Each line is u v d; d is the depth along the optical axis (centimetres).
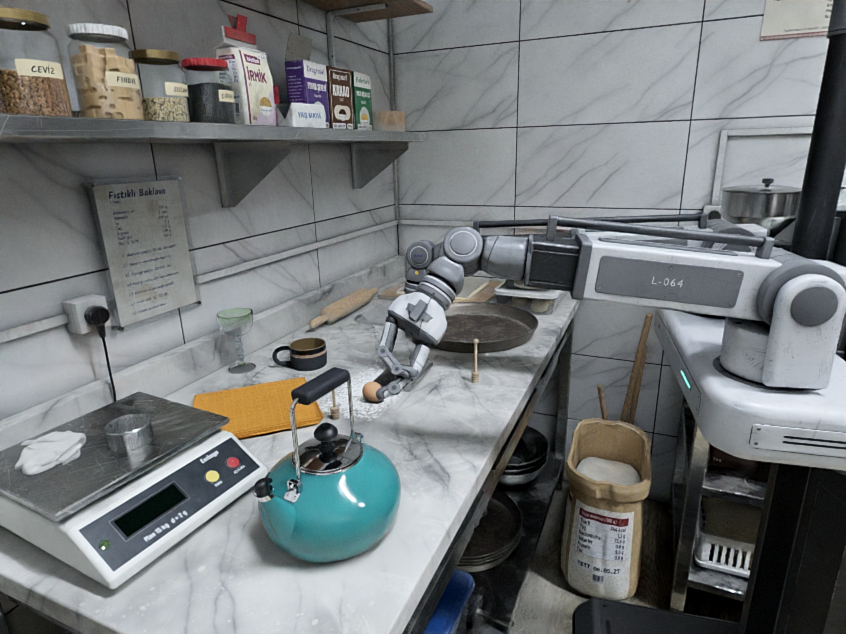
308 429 107.8
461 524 87.4
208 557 74.2
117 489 76.6
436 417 111.3
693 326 101.6
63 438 81.4
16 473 76.8
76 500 70.3
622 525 162.3
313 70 145.6
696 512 153.6
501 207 214.0
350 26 186.3
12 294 96.0
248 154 133.0
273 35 151.3
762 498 145.3
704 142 179.4
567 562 176.2
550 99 195.2
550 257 78.2
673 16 173.0
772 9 162.1
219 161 137.0
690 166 183.0
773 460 72.2
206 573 71.3
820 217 85.7
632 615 137.8
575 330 215.8
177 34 122.2
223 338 139.3
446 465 94.3
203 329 138.2
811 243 87.2
